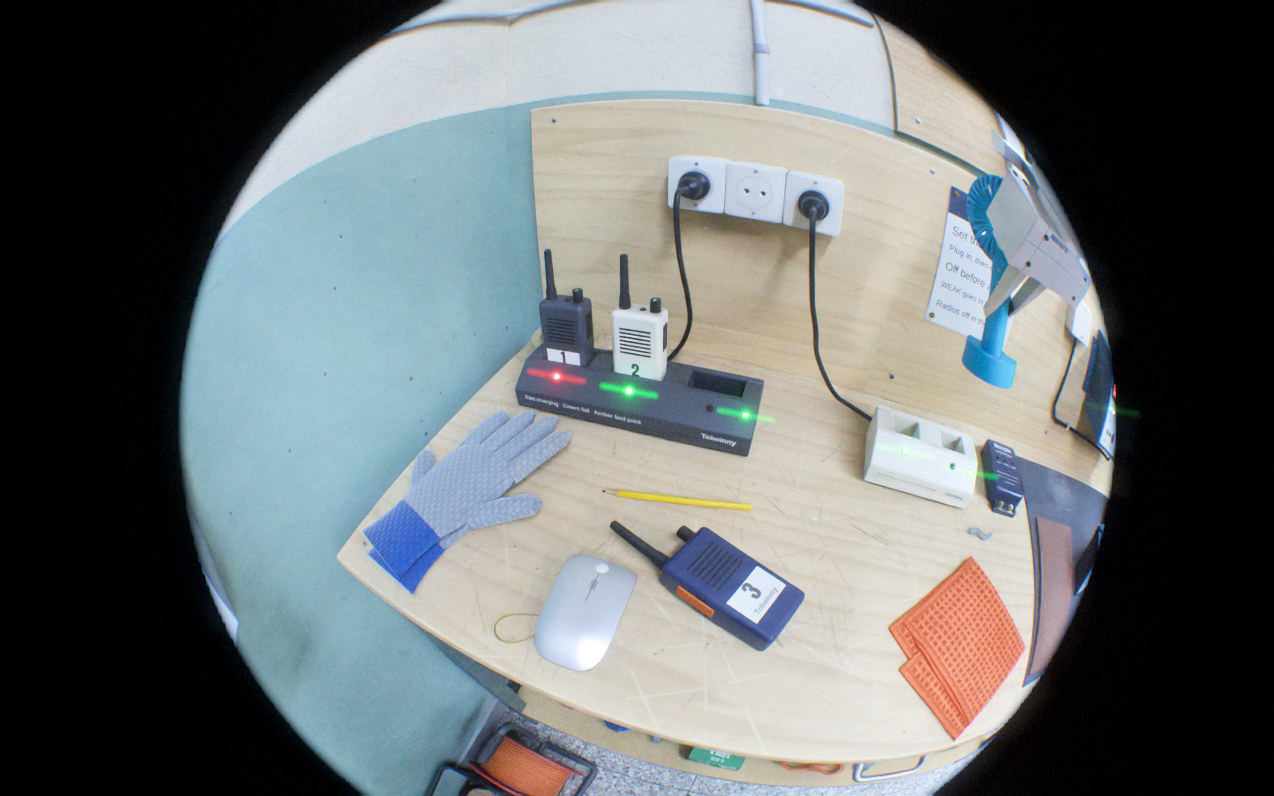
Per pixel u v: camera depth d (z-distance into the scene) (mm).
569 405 532
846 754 233
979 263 395
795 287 540
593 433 529
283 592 326
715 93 418
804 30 297
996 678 228
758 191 441
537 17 369
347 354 412
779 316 574
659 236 564
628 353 510
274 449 321
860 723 255
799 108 394
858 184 417
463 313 603
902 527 412
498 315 688
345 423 431
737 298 582
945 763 514
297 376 342
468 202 530
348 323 401
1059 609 245
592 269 631
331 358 389
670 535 420
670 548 409
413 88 321
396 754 500
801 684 296
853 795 658
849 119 376
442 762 662
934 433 448
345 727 379
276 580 316
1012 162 164
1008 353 442
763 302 571
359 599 474
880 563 381
